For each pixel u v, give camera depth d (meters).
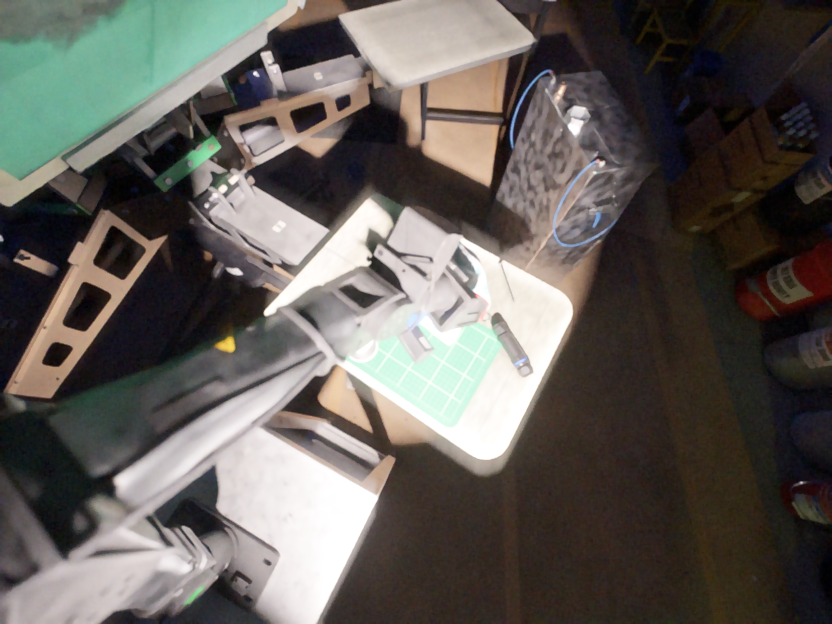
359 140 2.045
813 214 1.448
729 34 2.158
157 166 0.713
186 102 0.650
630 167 0.894
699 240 1.832
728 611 1.193
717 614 1.188
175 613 0.332
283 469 0.498
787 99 1.764
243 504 0.479
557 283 1.654
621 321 1.625
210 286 1.349
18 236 1.705
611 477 1.351
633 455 1.387
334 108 1.002
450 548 1.239
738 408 1.478
